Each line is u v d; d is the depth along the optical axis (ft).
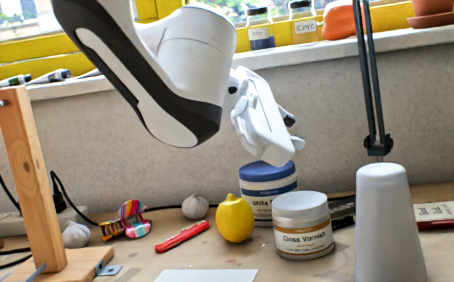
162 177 3.503
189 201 3.122
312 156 3.293
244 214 2.616
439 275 2.079
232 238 2.643
